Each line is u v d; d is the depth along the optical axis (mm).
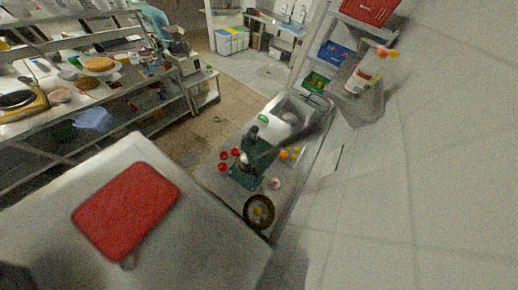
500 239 119
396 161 307
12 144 755
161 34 1668
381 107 503
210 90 2372
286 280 389
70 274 218
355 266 239
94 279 222
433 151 239
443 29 440
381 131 439
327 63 1231
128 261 245
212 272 262
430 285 143
